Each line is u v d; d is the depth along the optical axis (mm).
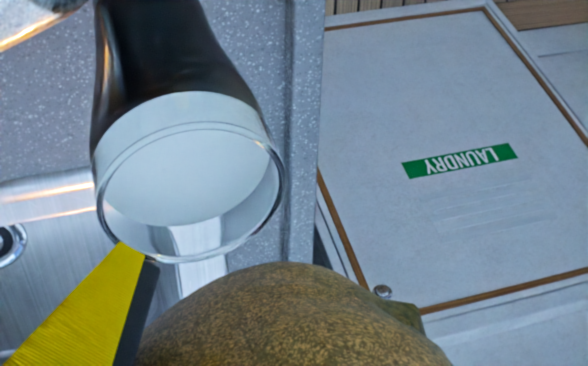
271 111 505
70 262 833
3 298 845
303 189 541
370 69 1475
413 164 1296
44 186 493
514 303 1099
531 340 1087
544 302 1099
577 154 1317
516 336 1092
